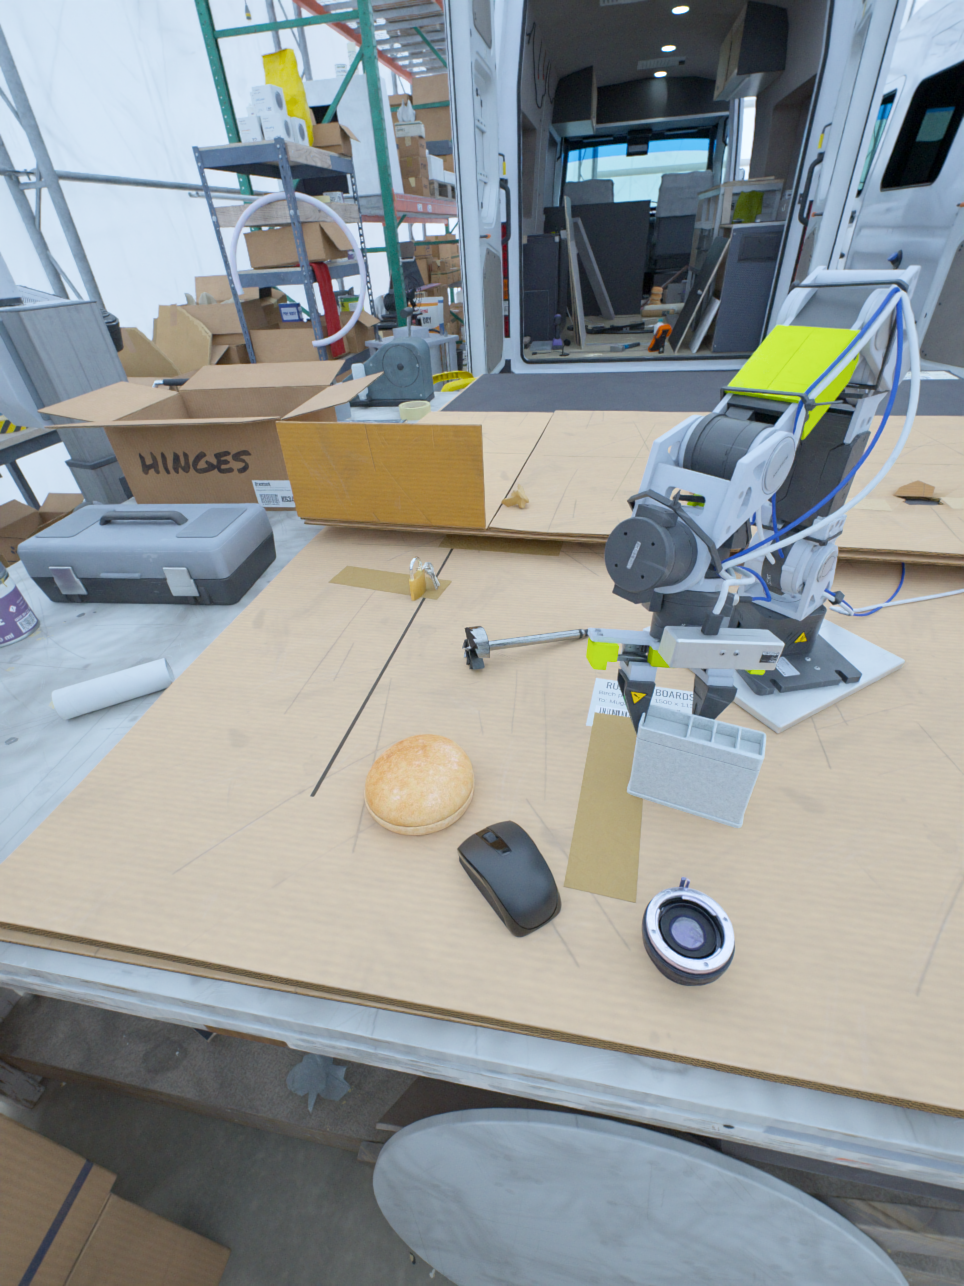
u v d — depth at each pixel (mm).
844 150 2313
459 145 2495
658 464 444
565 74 4645
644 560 415
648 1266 659
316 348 3359
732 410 451
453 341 3530
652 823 518
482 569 929
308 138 3194
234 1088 953
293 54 3008
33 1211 571
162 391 1386
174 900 480
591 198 5958
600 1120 561
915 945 420
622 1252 658
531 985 411
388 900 471
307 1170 1013
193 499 1251
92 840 536
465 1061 406
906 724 600
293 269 3097
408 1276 903
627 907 456
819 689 634
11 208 3077
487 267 2924
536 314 4345
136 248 3908
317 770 593
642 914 450
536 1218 670
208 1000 437
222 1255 910
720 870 477
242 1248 938
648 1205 592
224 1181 1007
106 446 1654
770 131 3961
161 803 568
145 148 3926
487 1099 828
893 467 1057
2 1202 538
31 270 3207
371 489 945
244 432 1145
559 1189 623
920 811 513
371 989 414
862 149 2259
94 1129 1077
